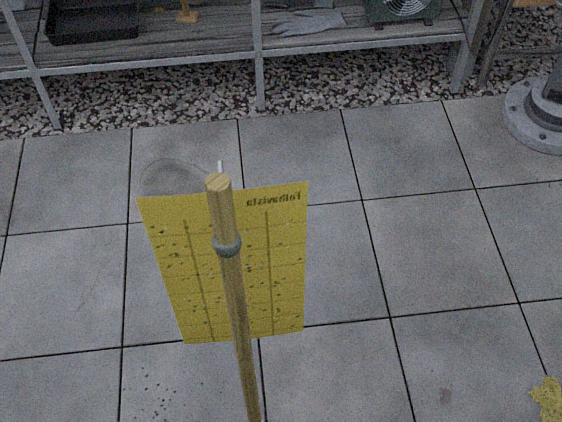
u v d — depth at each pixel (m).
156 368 1.693
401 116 2.259
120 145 2.187
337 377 1.671
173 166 2.127
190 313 0.472
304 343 1.731
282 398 1.638
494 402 1.625
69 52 2.036
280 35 2.075
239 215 0.376
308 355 1.710
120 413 1.623
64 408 1.629
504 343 1.724
